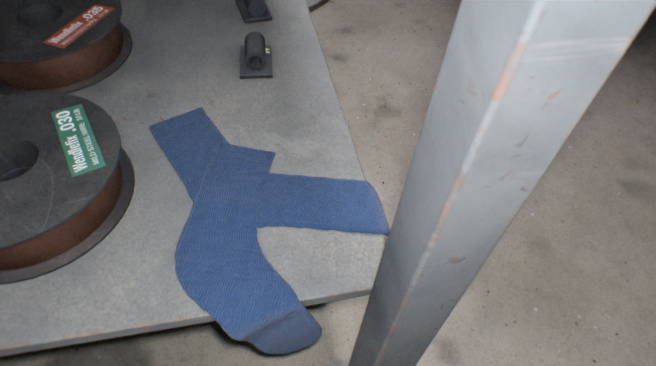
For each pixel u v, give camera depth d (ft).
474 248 0.915
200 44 2.128
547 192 2.808
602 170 2.960
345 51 3.665
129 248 1.403
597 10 0.509
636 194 2.841
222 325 1.274
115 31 1.975
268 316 1.307
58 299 1.284
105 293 1.304
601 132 3.205
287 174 1.630
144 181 1.578
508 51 0.549
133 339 2.075
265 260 1.393
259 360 2.048
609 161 3.019
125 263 1.369
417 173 0.885
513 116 0.621
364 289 1.362
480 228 0.854
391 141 3.019
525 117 0.628
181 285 1.334
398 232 1.042
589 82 0.599
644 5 0.517
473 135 0.655
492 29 0.577
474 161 0.684
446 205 0.775
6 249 1.249
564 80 0.586
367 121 3.134
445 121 0.739
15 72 1.771
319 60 2.102
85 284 1.318
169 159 1.641
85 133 1.462
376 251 1.449
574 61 0.563
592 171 2.949
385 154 2.938
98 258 1.375
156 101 1.851
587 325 2.252
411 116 3.195
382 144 2.996
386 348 1.306
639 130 3.244
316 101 1.911
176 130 1.736
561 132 0.672
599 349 2.175
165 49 2.086
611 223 2.679
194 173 1.602
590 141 3.137
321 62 2.093
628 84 3.601
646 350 2.186
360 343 1.600
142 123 1.763
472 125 0.654
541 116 0.633
